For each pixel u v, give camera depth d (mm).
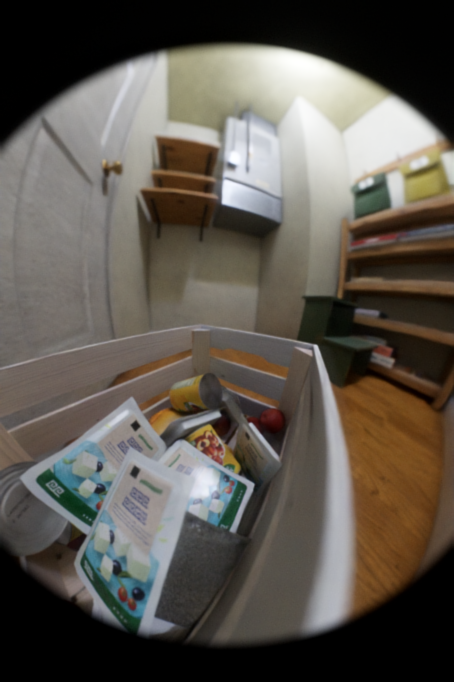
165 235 898
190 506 99
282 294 980
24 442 68
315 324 654
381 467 162
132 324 717
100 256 347
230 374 363
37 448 82
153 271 974
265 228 953
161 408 309
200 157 573
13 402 65
